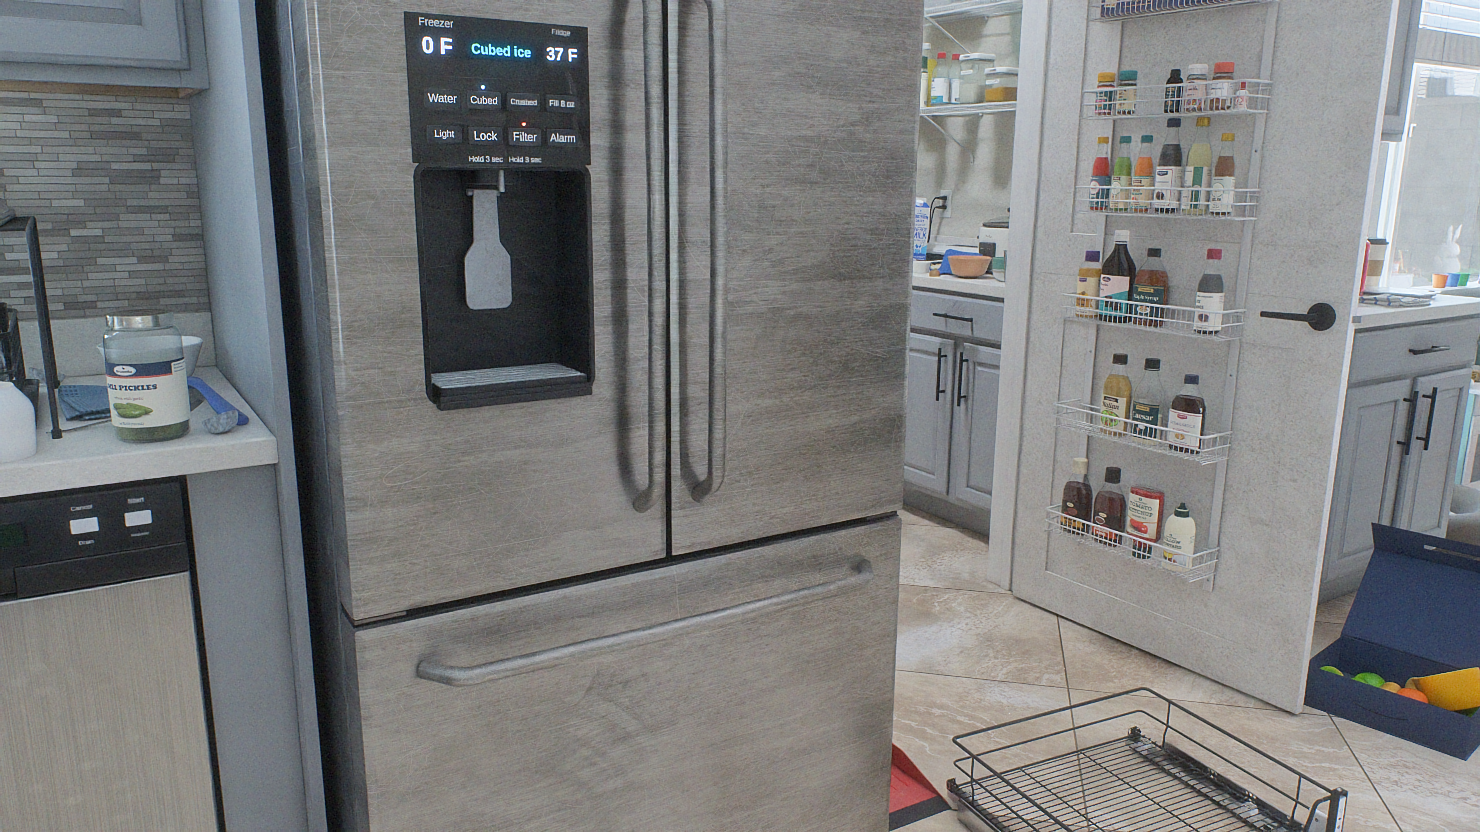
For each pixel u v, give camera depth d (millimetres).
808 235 1609
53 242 1804
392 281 1294
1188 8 2506
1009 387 3264
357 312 1279
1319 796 2251
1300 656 2548
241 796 1552
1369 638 2757
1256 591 2626
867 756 1892
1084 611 3069
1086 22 2832
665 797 1668
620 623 1562
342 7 1206
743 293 1567
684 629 1540
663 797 1666
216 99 1574
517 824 1535
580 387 1436
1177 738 2478
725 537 1634
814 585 1681
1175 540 2674
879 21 1603
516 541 1448
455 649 1431
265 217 1376
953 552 3688
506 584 1453
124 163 1837
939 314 3741
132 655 1418
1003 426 3304
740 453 1619
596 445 1485
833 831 1883
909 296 1740
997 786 2276
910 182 1694
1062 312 3008
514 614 1468
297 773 1590
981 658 2879
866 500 1774
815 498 1714
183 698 1463
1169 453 2669
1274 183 2469
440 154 1294
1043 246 3036
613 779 1609
